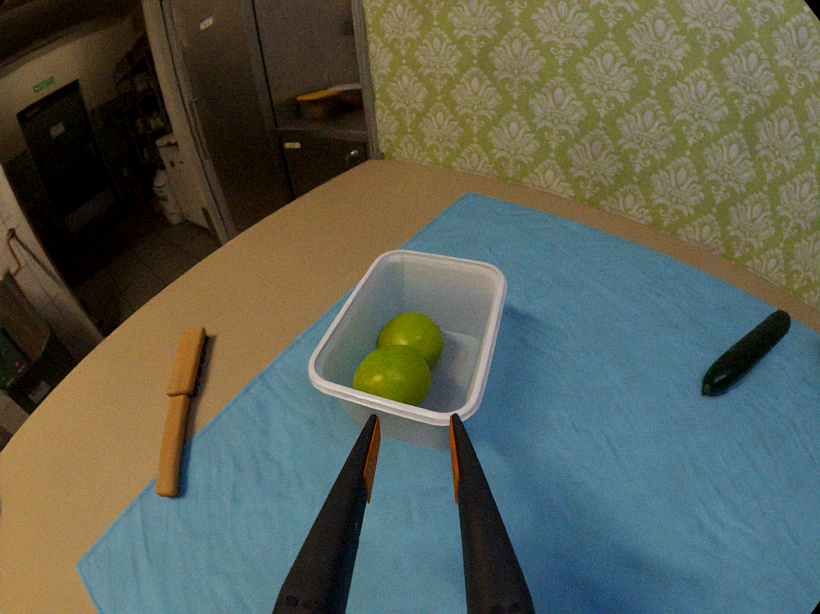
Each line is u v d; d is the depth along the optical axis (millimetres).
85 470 279
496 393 350
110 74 2590
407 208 657
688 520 211
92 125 2737
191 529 249
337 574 88
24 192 2221
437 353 344
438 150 780
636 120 469
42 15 902
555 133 589
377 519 265
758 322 367
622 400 323
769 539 155
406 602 209
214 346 428
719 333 366
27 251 914
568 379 352
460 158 761
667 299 426
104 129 2921
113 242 2723
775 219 368
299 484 291
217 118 1322
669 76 374
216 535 248
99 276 2254
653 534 213
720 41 265
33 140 2140
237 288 517
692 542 194
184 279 555
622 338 384
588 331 399
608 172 571
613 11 356
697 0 242
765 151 321
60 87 2062
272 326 448
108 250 2606
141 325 473
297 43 1091
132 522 243
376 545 247
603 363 361
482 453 303
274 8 916
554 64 494
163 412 351
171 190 2500
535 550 230
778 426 242
